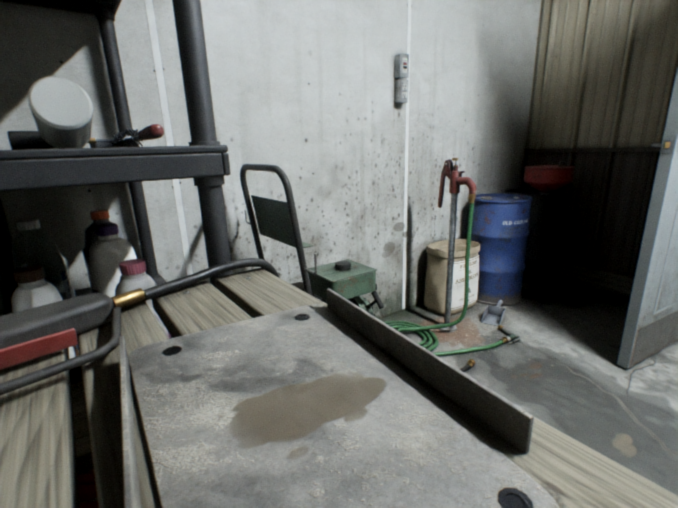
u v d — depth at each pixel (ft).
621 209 7.836
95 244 2.737
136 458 0.815
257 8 4.846
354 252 6.674
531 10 8.104
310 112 5.595
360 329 1.325
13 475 0.786
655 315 5.546
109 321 1.464
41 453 0.842
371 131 6.321
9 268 3.760
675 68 6.740
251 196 4.880
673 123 4.609
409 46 6.393
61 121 2.106
